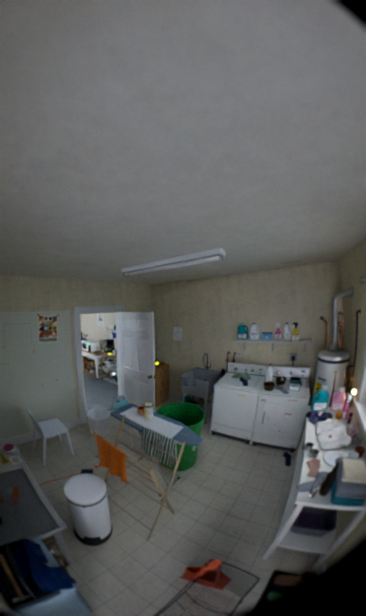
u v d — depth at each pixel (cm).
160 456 134.4
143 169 57.8
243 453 182.8
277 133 34.6
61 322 305.6
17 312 259.3
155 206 84.1
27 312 269.6
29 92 26.7
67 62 21.7
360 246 105.3
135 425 178.8
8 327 247.5
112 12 12.9
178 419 233.9
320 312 208.2
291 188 58.2
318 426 99.8
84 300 339.6
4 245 125.6
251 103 28.1
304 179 50.5
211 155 48.9
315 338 209.8
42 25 13.4
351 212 62.9
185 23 14.1
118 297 393.2
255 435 192.3
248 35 13.3
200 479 156.2
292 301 243.7
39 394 262.0
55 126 37.7
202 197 74.6
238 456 180.0
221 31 14.1
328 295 200.4
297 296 238.1
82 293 338.3
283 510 74.6
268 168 50.0
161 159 52.6
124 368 366.2
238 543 59.6
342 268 172.5
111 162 53.9
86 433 271.9
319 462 64.6
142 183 66.0
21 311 263.6
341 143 28.1
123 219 97.9
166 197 76.0
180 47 18.9
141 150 48.8
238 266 241.6
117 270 253.7
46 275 274.5
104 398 410.1
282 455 151.9
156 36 17.2
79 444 240.6
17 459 122.7
